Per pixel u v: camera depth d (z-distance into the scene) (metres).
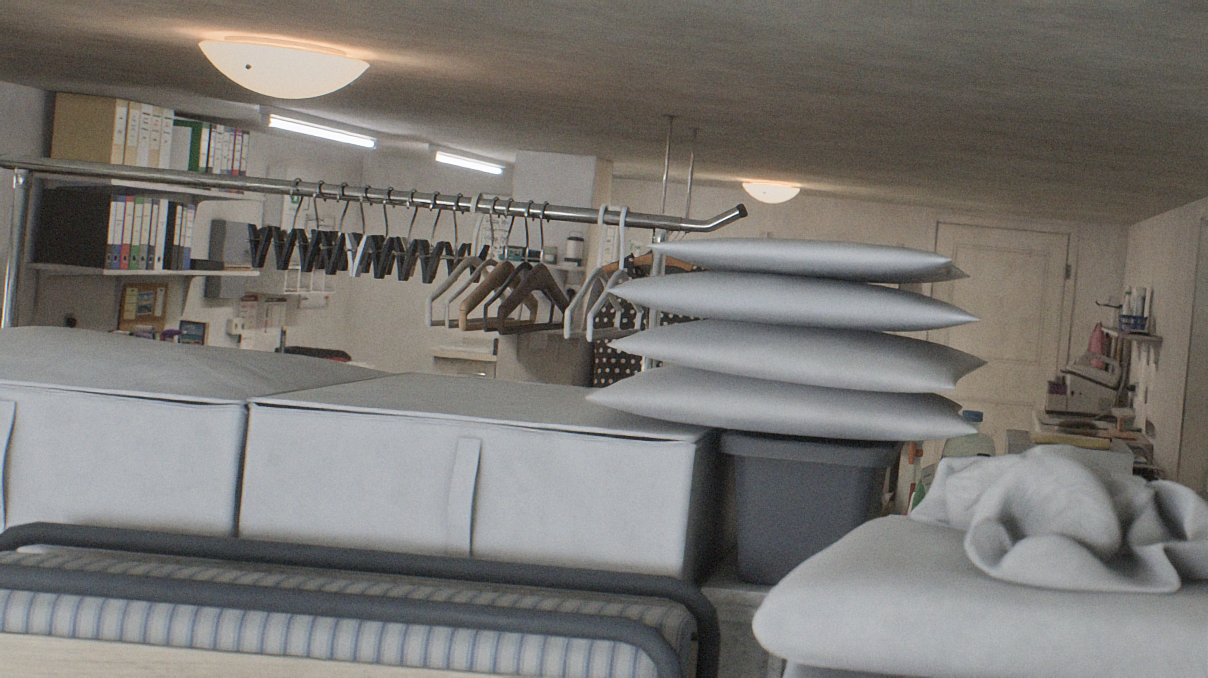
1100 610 1.321
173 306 8.611
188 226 8.045
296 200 9.731
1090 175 6.550
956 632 1.311
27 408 1.945
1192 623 1.311
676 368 2.149
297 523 1.959
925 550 1.476
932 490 1.710
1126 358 10.426
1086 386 9.672
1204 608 1.340
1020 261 11.160
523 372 8.532
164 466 1.951
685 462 1.970
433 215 11.028
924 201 10.285
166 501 1.950
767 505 2.022
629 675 1.651
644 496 1.972
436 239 11.029
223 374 2.054
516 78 4.736
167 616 1.640
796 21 3.103
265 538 1.956
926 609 1.317
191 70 5.511
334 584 1.791
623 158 8.520
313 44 4.312
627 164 9.105
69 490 1.948
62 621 1.634
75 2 3.875
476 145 8.584
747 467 2.017
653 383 2.034
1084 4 2.625
